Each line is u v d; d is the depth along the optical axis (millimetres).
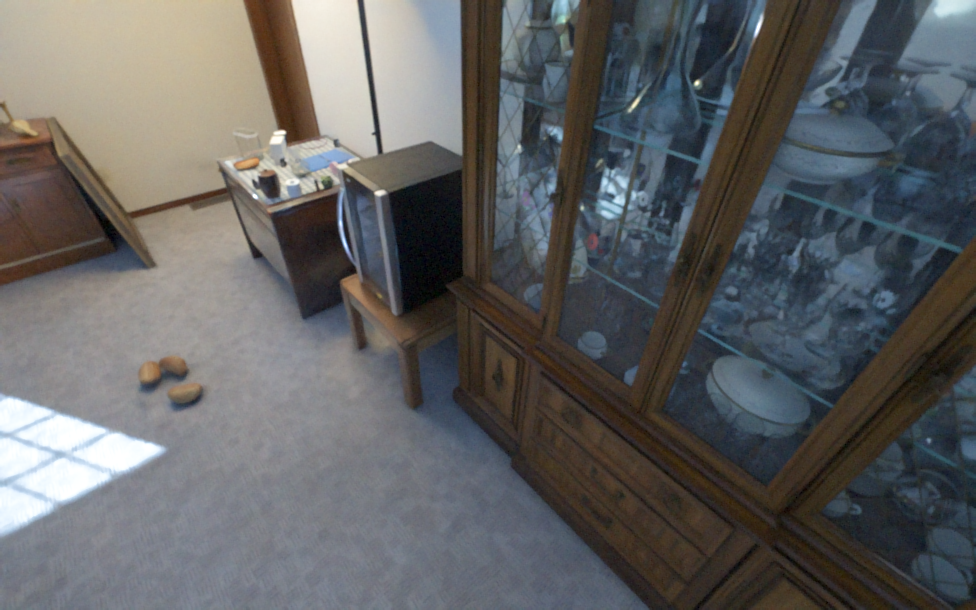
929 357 772
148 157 3568
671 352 1156
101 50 3097
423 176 1861
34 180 2840
